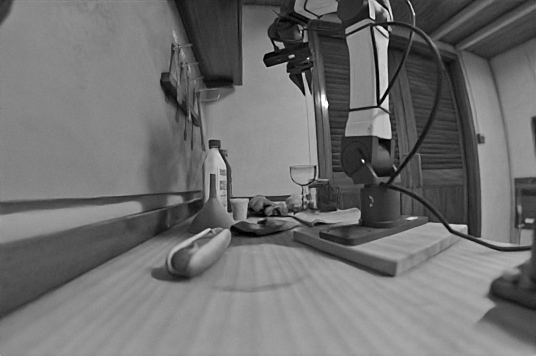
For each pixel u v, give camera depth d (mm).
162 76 412
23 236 117
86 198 211
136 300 142
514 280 96
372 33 279
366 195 303
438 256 206
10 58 90
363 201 309
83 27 165
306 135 1095
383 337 98
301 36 528
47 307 102
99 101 217
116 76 249
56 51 136
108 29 211
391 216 282
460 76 1299
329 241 273
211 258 216
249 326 122
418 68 1352
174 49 472
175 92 473
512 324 71
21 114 109
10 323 70
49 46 126
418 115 1304
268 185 1049
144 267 217
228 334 113
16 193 106
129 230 281
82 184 190
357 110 324
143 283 175
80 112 184
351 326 114
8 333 62
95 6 175
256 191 1039
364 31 295
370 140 296
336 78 1251
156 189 406
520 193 1168
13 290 86
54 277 130
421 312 114
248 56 1094
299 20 501
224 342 105
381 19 304
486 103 1337
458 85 1332
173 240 354
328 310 137
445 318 100
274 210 635
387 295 146
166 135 468
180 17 539
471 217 1267
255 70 1092
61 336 80
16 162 107
